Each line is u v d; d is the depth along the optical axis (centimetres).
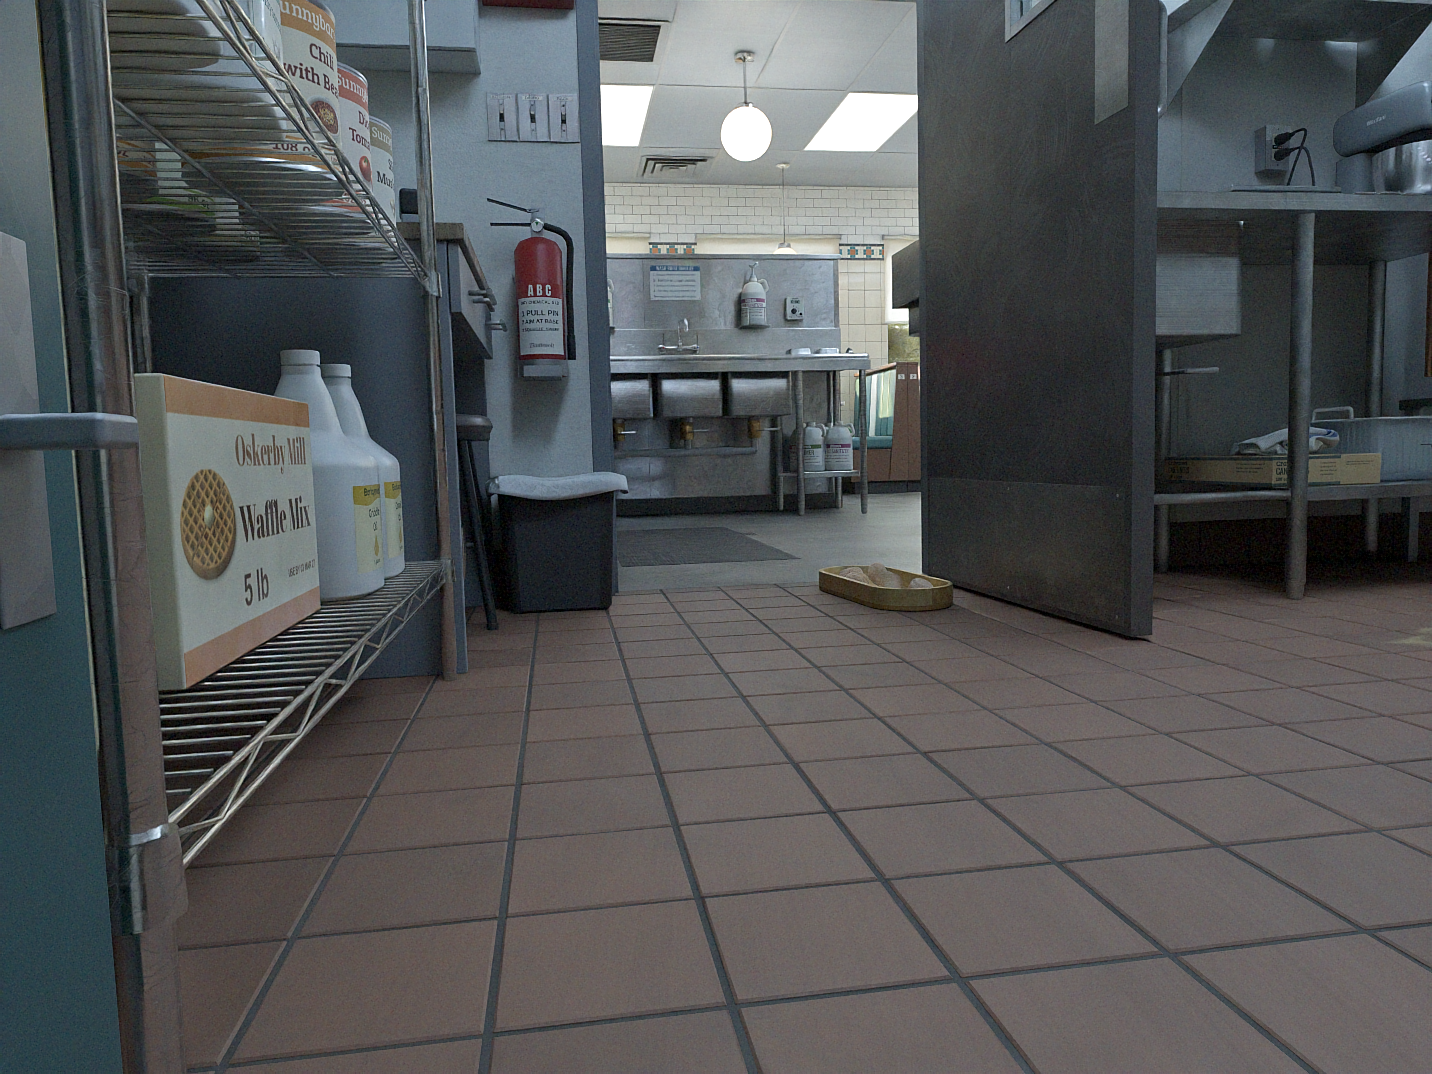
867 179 848.4
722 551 352.0
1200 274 214.2
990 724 125.8
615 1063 57.8
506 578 225.8
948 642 179.3
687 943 71.7
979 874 81.9
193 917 78.0
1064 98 188.4
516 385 242.7
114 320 40.3
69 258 39.4
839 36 553.2
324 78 100.2
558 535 224.3
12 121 34.3
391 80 232.5
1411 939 69.4
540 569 224.4
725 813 97.3
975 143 225.1
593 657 174.5
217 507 77.8
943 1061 57.1
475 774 111.4
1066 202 189.3
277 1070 58.0
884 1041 59.2
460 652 163.6
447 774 111.7
